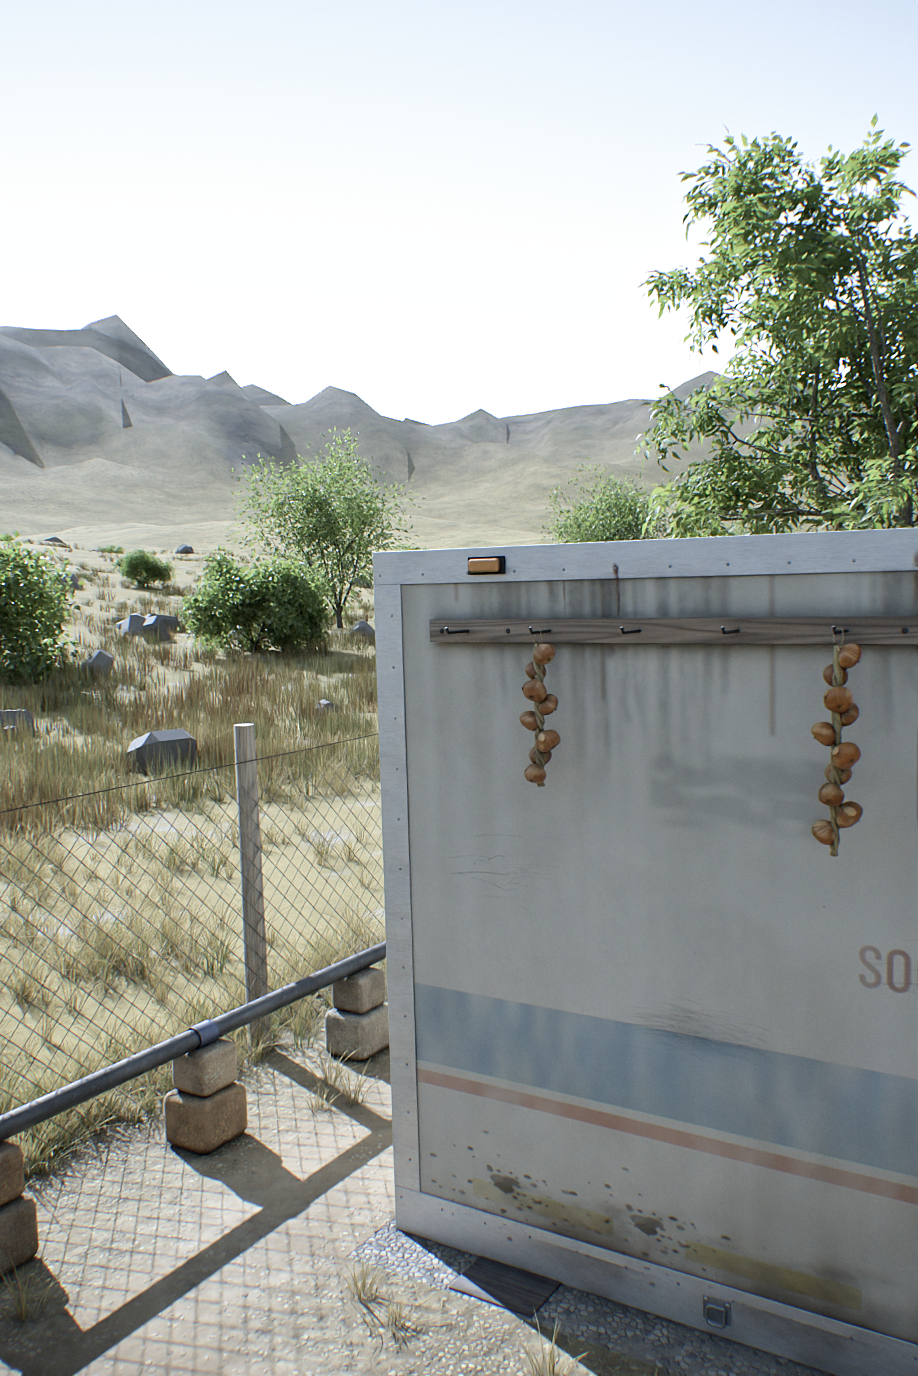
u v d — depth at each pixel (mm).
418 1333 2908
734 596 2683
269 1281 3142
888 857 2553
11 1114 3299
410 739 3205
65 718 15414
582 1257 3058
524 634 2952
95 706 15829
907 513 11374
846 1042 2641
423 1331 2915
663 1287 2938
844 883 2609
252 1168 3755
